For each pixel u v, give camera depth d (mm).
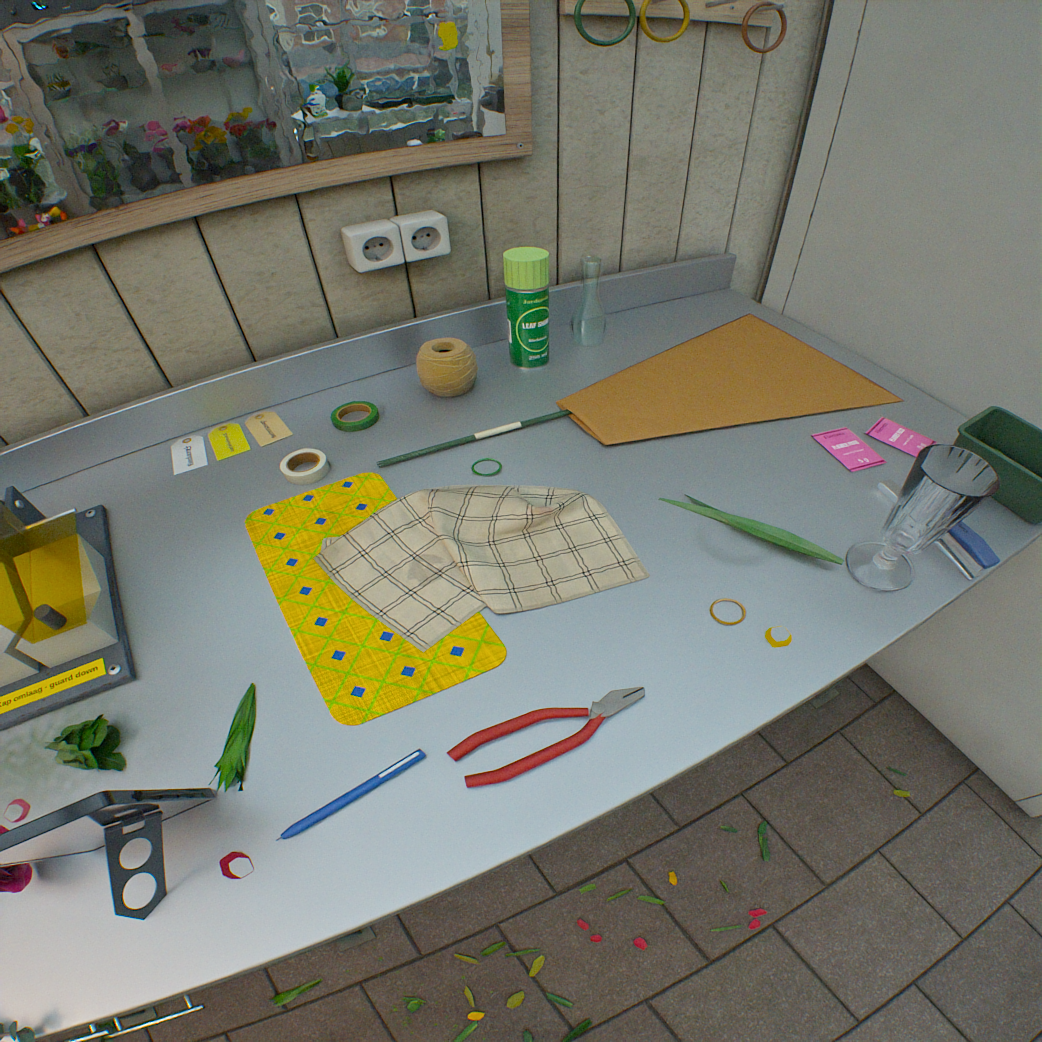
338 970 954
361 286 780
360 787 444
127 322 648
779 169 945
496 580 592
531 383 846
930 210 782
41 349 614
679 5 613
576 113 709
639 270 961
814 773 1256
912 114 709
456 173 709
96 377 677
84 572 553
